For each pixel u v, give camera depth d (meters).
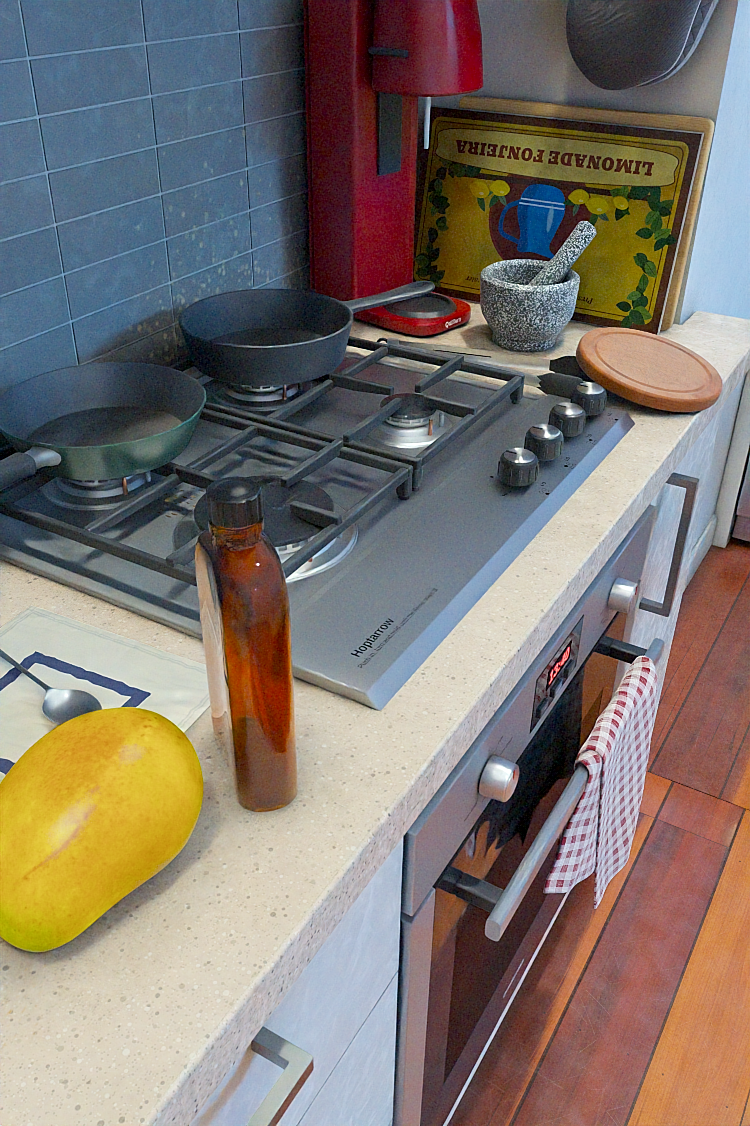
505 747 0.906
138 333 1.194
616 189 1.341
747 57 1.319
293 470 0.934
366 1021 0.809
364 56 1.245
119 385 1.036
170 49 1.108
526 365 1.260
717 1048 1.460
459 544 0.892
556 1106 1.387
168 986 0.535
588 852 1.083
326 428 1.109
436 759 0.690
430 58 1.179
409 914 0.808
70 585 0.849
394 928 0.802
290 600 0.829
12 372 1.048
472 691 0.742
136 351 1.201
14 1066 0.497
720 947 1.604
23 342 1.049
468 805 0.856
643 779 1.195
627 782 1.160
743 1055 1.452
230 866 0.603
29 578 0.862
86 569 0.866
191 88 1.156
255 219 1.325
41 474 0.924
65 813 0.539
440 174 1.458
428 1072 1.016
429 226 1.489
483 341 1.355
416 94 1.200
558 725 1.073
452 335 1.373
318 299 1.210
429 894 0.839
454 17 1.173
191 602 0.826
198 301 1.182
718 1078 1.422
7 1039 0.509
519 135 1.385
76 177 1.046
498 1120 1.370
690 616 2.366
